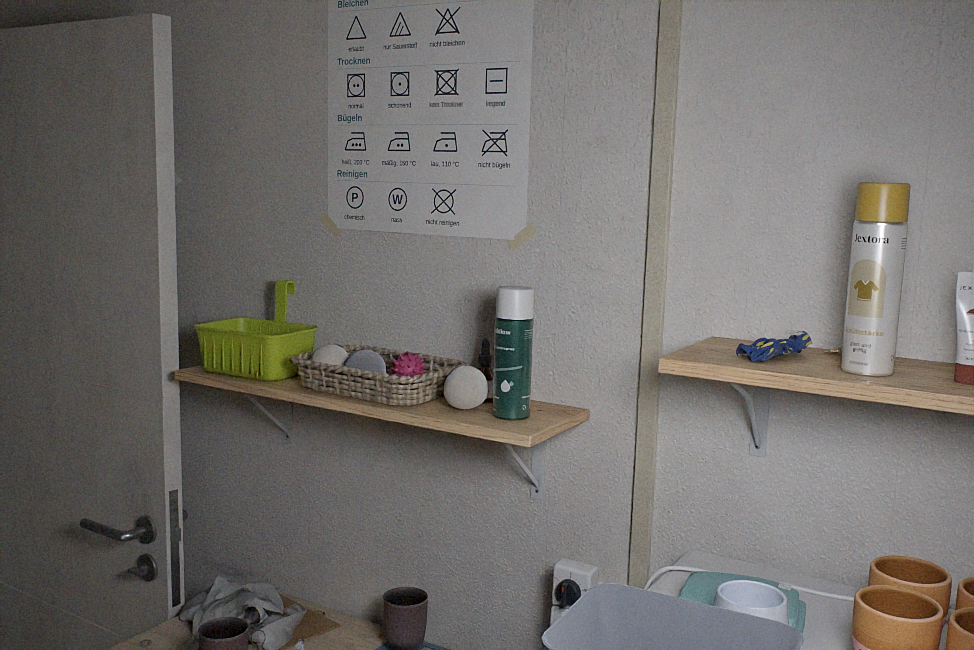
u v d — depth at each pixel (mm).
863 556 1330
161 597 1841
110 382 1850
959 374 1110
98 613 1965
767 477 1387
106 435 1877
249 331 1809
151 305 1753
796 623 1109
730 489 1419
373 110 1674
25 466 2052
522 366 1424
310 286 1802
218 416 1977
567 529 1574
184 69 1906
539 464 1582
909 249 1251
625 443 1500
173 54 1917
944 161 1217
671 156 1393
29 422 2023
